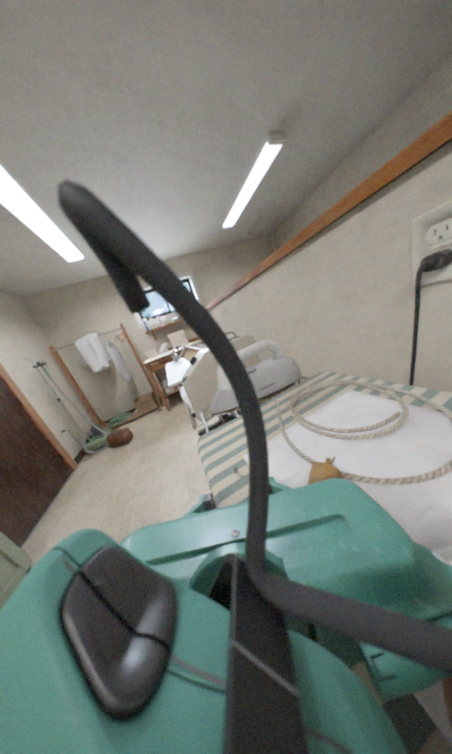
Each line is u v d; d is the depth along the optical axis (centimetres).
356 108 141.6
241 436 31.4
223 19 75.5
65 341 268.3
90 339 253.0
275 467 22.7
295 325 60.8
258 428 5.0
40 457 168.6
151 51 77.8
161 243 241.6
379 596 6.6
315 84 114.1
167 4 67.1
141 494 133.9
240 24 78.5
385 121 163.3
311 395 35.7
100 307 276.3
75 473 194.7
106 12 64.2
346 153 192.4
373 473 17.8
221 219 236.5
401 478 16.0
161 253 268.9
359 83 122.4
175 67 85.5
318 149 172.8
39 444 173.7
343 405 29.1
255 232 316.3
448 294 26.9
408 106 148.0
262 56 92.1
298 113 130.1
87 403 268.9
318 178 221.2
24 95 76.8
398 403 25.2
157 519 109.8
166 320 313.2
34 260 183.2
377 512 9.4
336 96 126.5
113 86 84.5
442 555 7.4
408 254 29.3
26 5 57.2
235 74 95.9
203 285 324.6
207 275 323.9
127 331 295.1
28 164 102.5
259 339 87.2
